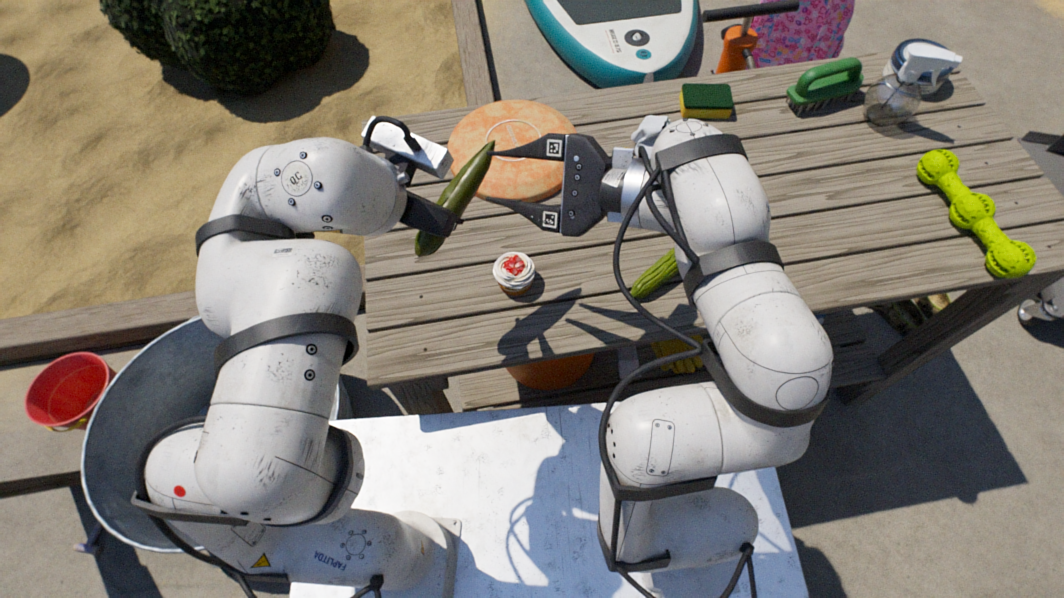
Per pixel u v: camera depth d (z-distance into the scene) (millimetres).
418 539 707
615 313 880
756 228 463
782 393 408
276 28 2089
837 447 1565
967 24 2467
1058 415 1607
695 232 475
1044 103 2223
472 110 1103
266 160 446
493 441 918
